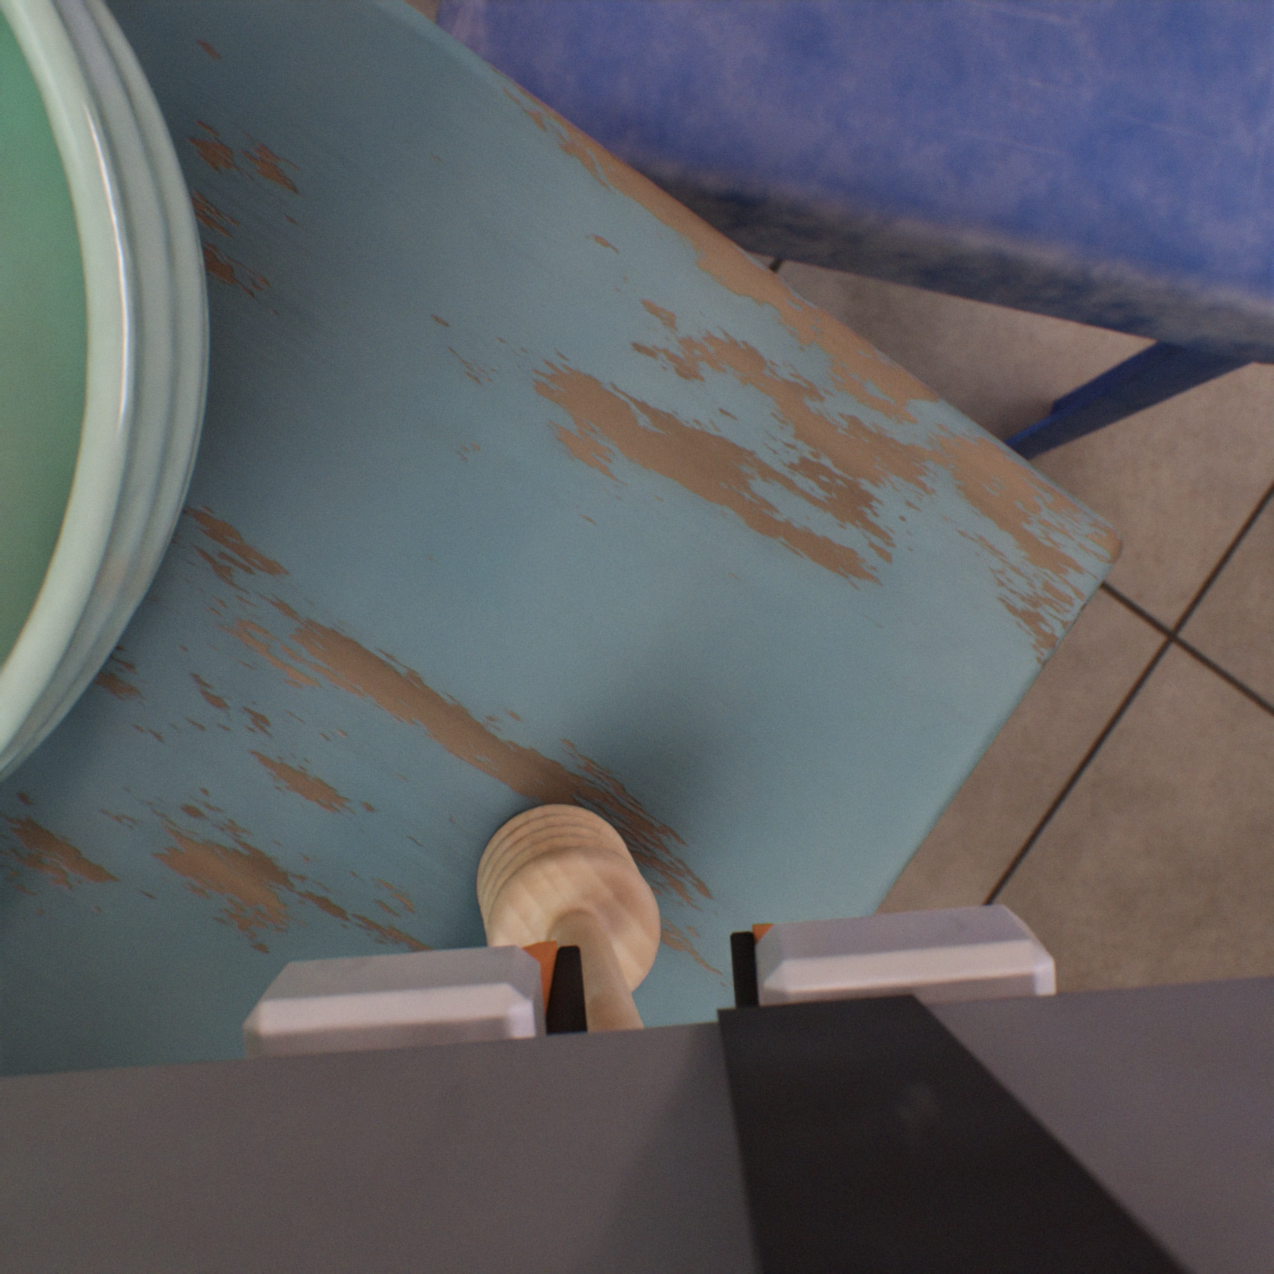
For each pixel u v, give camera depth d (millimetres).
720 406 233
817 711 240
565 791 236
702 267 230
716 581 236
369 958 127
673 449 232
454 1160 92
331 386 225
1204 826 1029
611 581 234
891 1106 77
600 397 230
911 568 239
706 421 233
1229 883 1036
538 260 227
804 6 525
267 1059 110
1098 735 1013
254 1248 83
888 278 579
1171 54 543
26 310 207
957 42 533
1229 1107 90
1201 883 1034
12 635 204
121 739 227
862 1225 59
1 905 228
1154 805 1023
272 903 233
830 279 958
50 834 228
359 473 227
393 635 231
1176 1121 89
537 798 236
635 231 228
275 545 227
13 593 207
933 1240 56
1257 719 1025
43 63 143
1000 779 1008
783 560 236
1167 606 1009
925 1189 63
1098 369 985
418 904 236
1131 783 1020
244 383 224
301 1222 86
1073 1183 62
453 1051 109
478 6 517
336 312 224
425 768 233
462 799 235
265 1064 109
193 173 220
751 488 235
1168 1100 92
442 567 230
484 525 230
